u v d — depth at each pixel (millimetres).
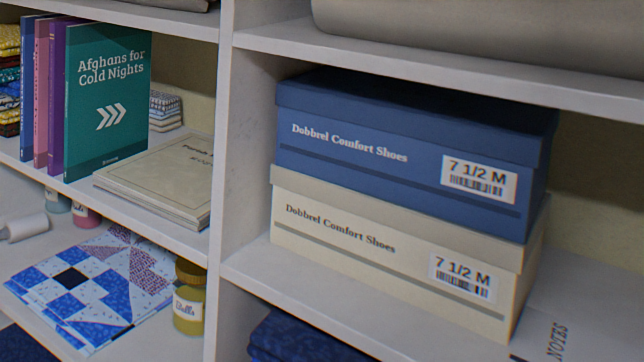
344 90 773
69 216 1527
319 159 769
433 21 612
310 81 815
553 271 780
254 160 817
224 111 756
